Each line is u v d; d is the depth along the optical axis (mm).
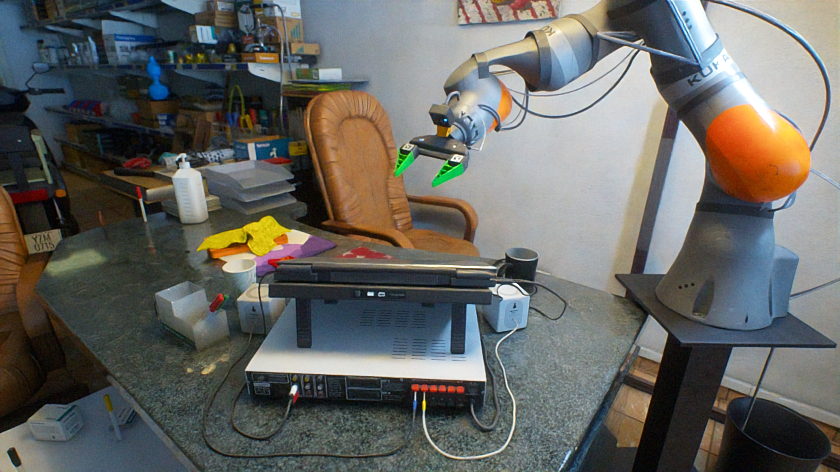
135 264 1325
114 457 1044
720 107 854
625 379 1126
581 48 890
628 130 1750
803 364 1603
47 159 2379
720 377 1078
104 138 4521
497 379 838
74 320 1029
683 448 1168
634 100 1706
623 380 1105
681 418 1129
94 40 4482
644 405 1772
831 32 1317
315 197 2709
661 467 1195
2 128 1859
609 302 1119
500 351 922
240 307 953
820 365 1572
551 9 1784
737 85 846
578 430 720
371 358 793
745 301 938
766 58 1427
